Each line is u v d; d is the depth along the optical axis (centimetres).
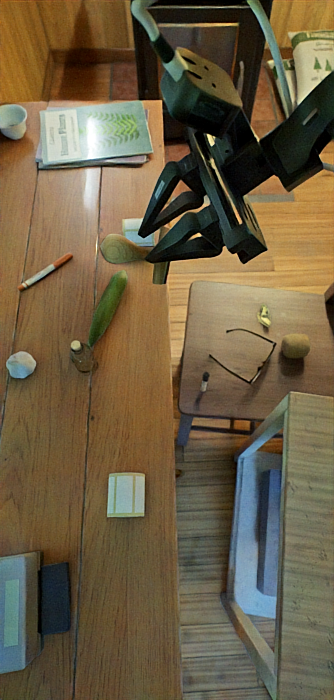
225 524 130.6
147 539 61.7
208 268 172.4
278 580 61.5
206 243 37.1
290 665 54.4
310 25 218.2
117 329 76.7
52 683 54.2
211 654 116.2
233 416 99.1
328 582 58.5
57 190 91.1
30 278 79.8
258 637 75.8
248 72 169.5
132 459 66.7
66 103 103.6
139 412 70.0
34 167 94.0
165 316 78.0
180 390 101.7
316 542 60.7
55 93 219.0
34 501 63.7
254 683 113.5
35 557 56.6
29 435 68.0
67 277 81.4
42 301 79.0
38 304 78.7
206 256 37.5
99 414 69.7
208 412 99.4
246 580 111.0
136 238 80.6
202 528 130.0
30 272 81.8
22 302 78.8
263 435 93.5
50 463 66.2
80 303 78.9
